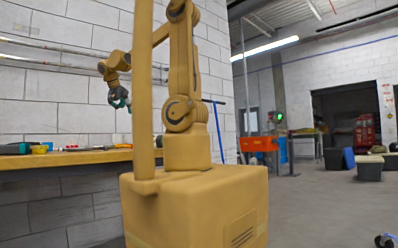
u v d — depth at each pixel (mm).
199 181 464
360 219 1758
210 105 2117
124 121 1466
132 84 471
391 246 1155
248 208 543
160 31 737
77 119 1230
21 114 993
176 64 643
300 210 2272
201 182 453
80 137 1237
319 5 5599
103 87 1365
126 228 580
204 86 2074
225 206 467
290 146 4440
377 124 7603
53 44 1124
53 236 1051
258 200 588
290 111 7073
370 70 5126
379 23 4697
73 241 1130
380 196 2289
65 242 1095
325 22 6004
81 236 1170
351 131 7931
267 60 7704
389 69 4761
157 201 461
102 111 1354
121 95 900
